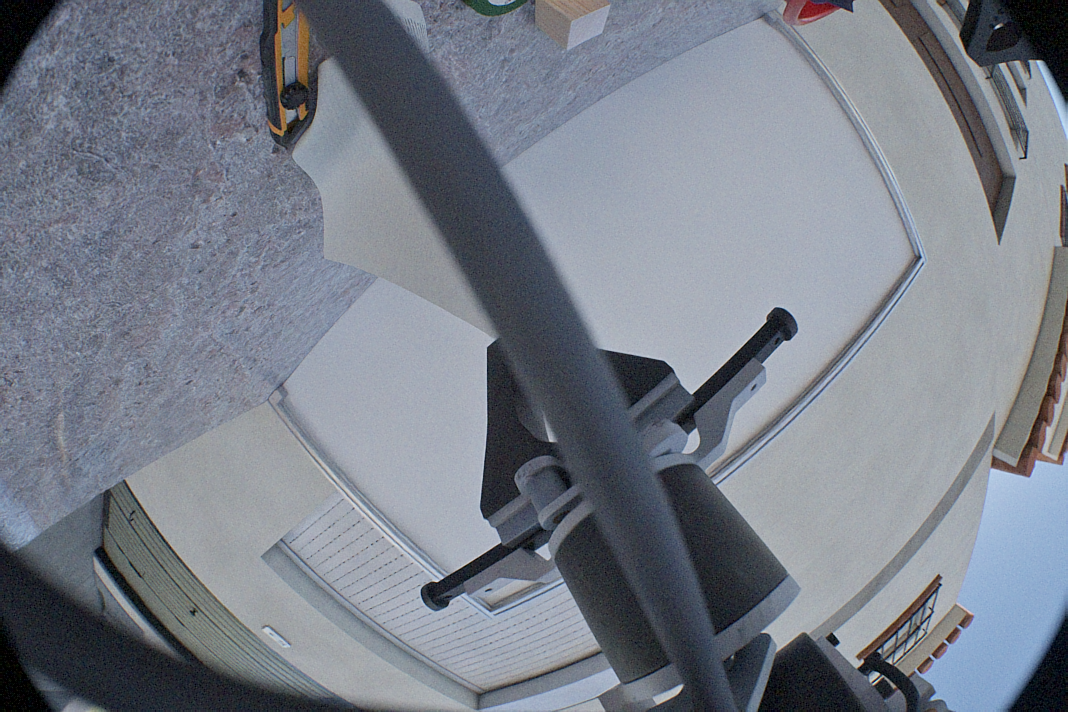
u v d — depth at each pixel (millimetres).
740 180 619
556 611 1054
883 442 806
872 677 1308
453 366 719
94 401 177
